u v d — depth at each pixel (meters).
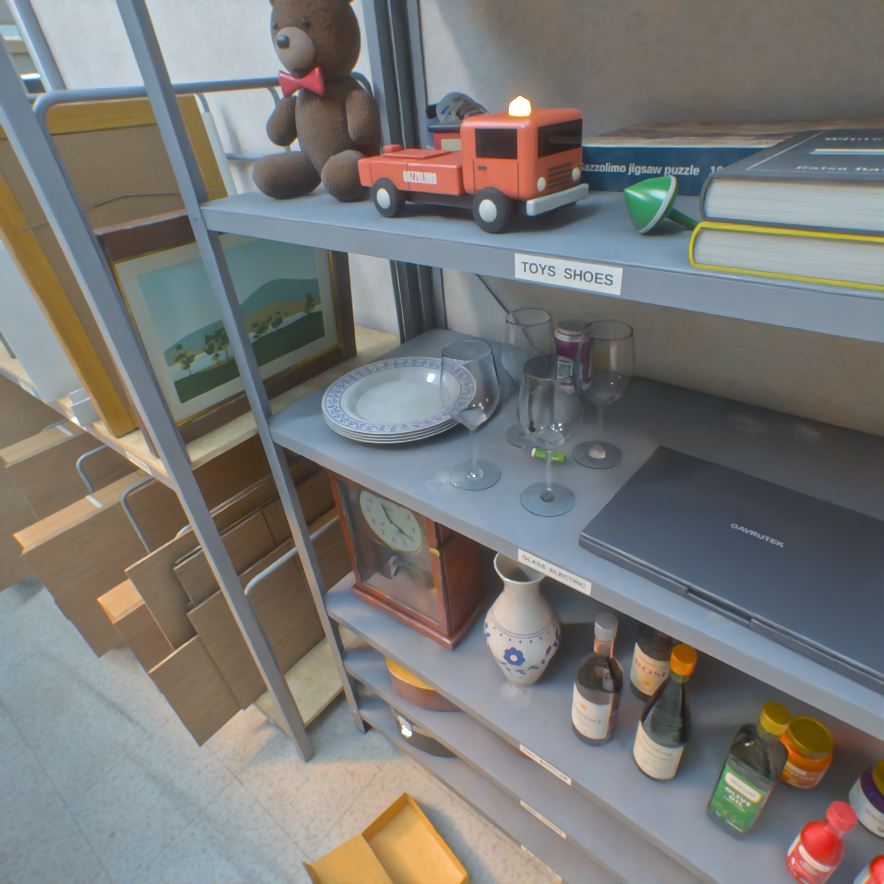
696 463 0.761
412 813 1.380
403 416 0.925
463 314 1.232
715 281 0.395
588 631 1.143
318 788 1.445
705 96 0.761
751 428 0.866
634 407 0.941
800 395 0.875
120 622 1.443
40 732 1.630
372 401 0.976
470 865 1.284
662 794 0.882
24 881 1.328
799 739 0.839
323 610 1.253
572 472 0.805
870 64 0.650
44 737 1.616
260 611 1.503
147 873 1.319
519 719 0.999
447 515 0.757
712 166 0.582
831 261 0.357
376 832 1.344
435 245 0.538
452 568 1.039
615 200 0.615
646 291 0.430
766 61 0.704
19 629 1.953
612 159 0.638
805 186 0.348
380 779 1.453
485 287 1.157
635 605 0.613
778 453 0.809
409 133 1.057
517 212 0.518
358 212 0.656
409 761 1.485
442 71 0.979
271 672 1.277
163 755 1.546
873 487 0.734
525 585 0.885
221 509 1.399
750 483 0.719
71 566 1.582
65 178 0.713
